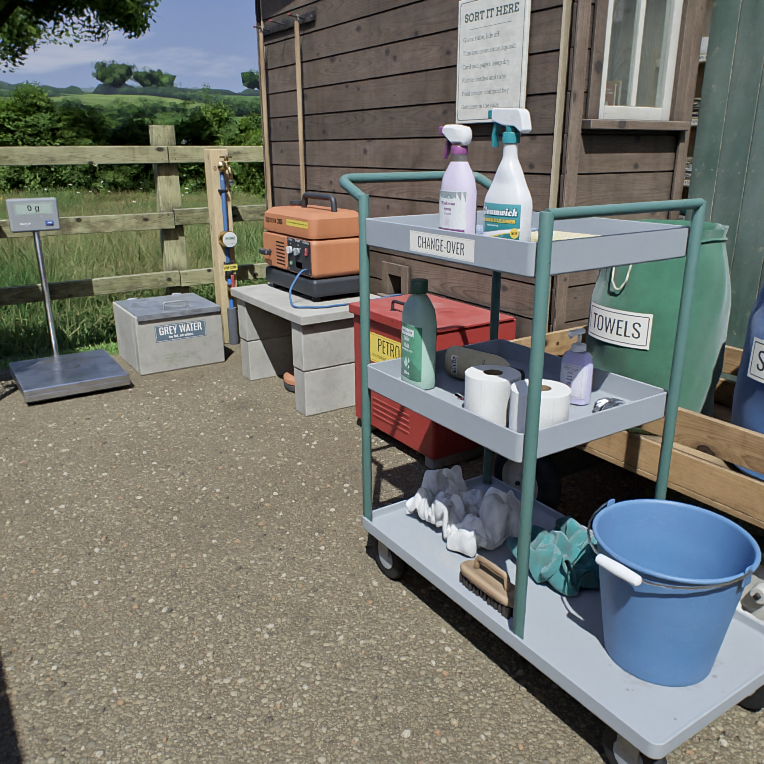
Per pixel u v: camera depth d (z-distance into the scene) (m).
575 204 2.259
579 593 1.532
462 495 1.891
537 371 1.193
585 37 2.074
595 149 2.245
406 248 1.440
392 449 2.617
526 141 2.310
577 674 1.296
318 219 2.897
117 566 1.890
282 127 3.731
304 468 2.465
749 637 1.392
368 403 1.707
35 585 1.809
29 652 1.568
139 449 2.628
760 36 2.193
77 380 3.162
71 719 1.383
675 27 2.298
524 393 1.320
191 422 2.885
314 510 2.178
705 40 4.252
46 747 1.318
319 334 2.862
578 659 1.334
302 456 2.561
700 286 1.795
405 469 2.453
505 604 1.445
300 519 2.125
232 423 2.873
